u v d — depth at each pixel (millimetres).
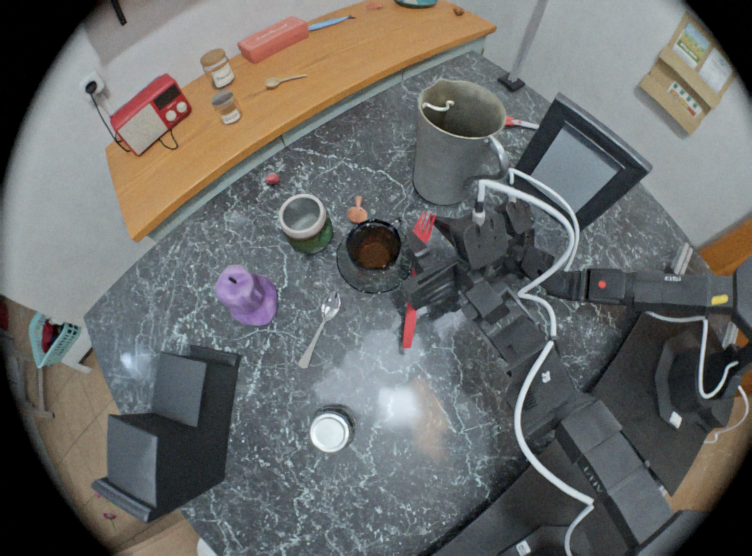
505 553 364
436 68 770
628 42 756
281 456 452
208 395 394
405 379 503
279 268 561
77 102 487
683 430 429
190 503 406
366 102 711
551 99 1237
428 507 431
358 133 674
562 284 383
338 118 690
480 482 446
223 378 441
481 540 381
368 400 490
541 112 729
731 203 758
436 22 852
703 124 704
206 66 631
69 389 1150
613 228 617
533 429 237
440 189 558
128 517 948
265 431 465
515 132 696
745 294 199
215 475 399
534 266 417
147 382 476
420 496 438
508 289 313
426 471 453
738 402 1203
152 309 524
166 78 569
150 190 604
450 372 509
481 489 442
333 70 740
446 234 426
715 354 386
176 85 585
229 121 651
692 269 593
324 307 535
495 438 472
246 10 684
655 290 294
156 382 373
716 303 230
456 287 387
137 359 488
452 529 417
